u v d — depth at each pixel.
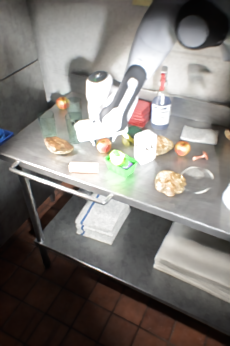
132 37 1.442
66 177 1.233
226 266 1.509
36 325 1.701
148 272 1.621
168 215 1.092
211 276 1.474
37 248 2.054
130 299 1.789
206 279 1.484
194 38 0.737
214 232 1.038
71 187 2.327
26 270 1.940
